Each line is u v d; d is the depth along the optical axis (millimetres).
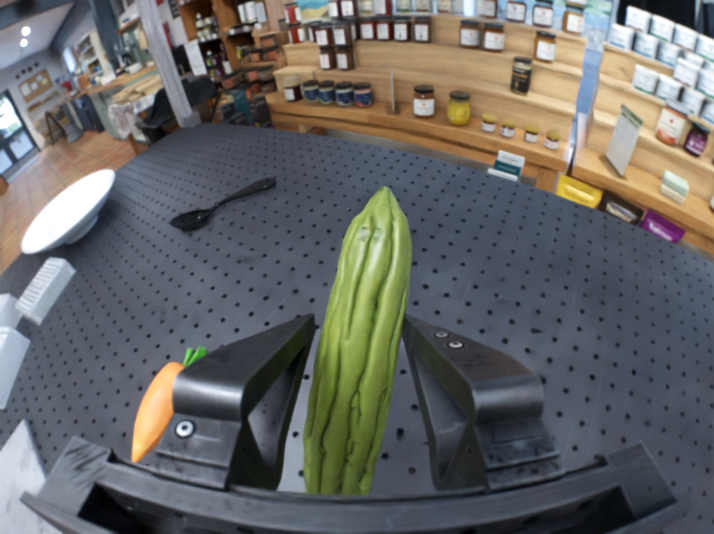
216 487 53
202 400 67
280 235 429
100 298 389
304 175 532
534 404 66
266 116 1224
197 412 67
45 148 5570
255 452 74
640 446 53
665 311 273
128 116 2135
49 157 4650
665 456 175
